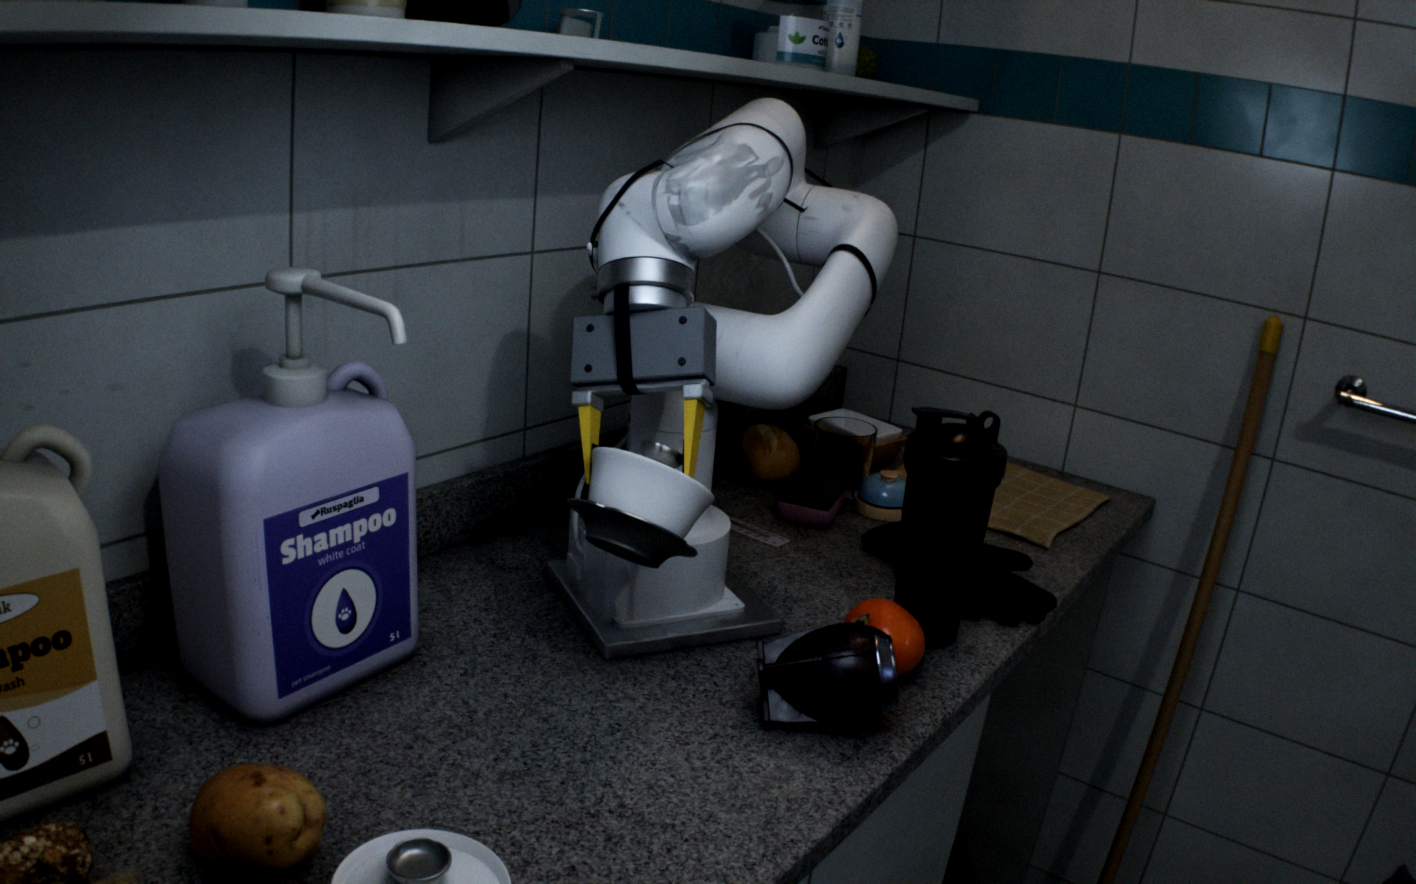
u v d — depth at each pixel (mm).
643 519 733
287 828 582
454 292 1042
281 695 755
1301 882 1386
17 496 574
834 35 1284
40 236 692
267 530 712
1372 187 1173
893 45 1548
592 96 1122
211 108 777
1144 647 1493
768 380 864
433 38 702
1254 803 1419
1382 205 1170
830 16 1280
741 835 699
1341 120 1179
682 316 796
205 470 706
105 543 798
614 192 823
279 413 740
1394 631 1254
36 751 605
